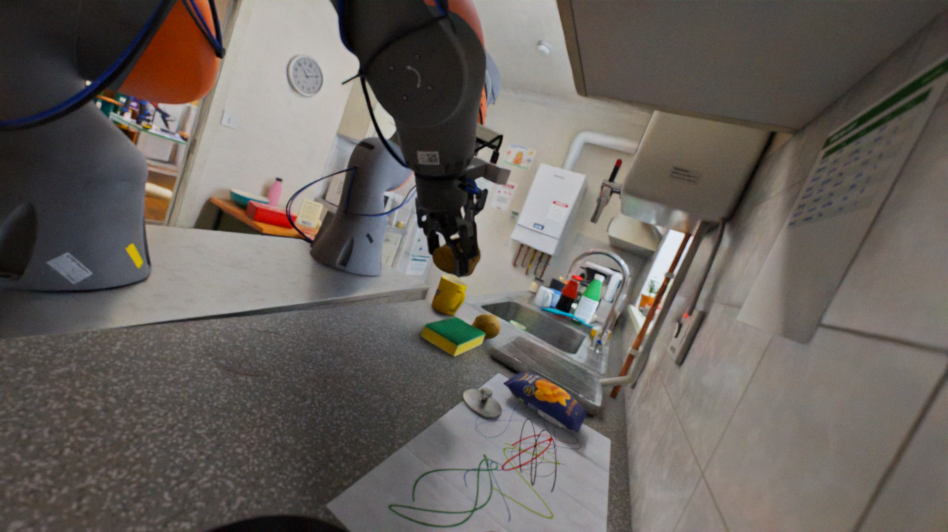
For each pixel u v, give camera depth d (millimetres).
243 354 420
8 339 310
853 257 211
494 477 380
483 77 367
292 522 232
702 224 595
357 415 392
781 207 367
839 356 187
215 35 481
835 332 199
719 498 240
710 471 269
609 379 650
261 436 314
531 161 3098
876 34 271
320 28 2169
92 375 307
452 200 450
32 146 399
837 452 161
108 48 414
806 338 222
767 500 193
